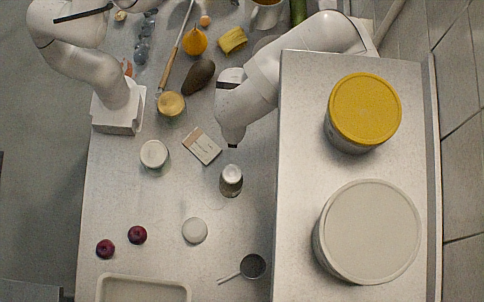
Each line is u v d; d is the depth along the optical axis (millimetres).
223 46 1449
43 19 961
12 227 2163
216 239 1342
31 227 2168
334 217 653
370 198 661
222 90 1021
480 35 632
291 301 729
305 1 1489
